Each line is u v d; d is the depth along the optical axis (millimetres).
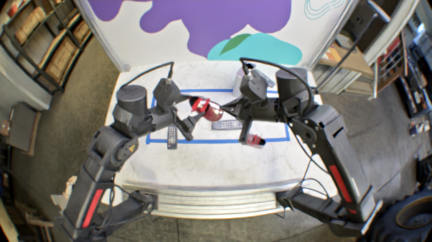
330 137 186
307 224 1215
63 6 1345
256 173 627
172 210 522
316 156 653
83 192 162
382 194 1195
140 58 785
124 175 601
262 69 847
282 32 635
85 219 149
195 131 696
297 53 765
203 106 407
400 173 1265
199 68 836
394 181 1233
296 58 807
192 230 1225
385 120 1753
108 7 417
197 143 674
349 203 160
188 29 633
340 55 914
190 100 432
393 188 1179
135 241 1114
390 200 1093
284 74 238
